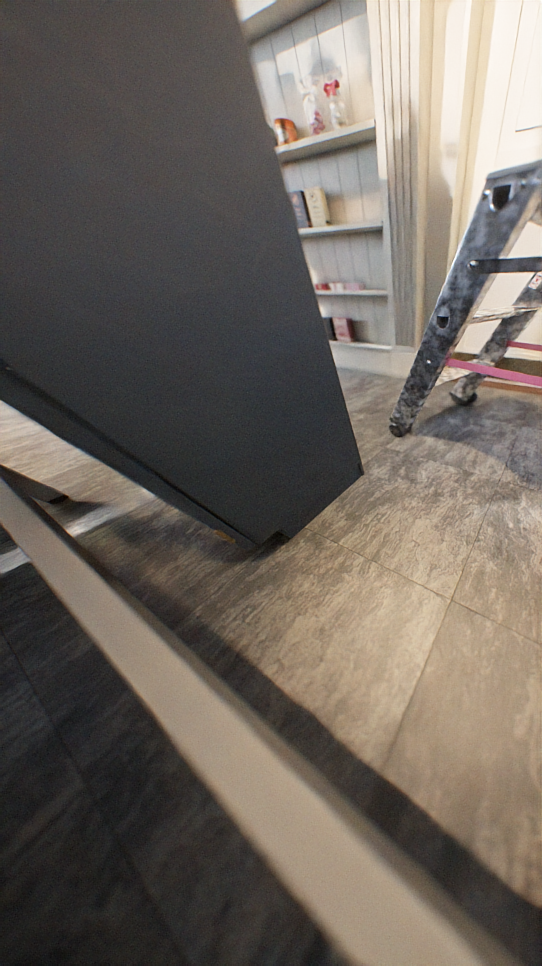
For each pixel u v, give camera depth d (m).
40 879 0.243
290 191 1.110
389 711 0.338
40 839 0.260
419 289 1.123
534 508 0.640
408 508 0.640
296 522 0.557
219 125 0.224
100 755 0.306
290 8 0.734
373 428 0.989
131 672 0.239
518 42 0.684
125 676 0.237
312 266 1.320
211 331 0.279
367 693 0.353
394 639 0.406
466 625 0.422
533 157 0.807
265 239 0.289
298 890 0.153
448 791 0.285
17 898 0.235
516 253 0.994
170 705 0.220
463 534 0.574
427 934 0.143
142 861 0.250
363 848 0.165
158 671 0.240
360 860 0.161
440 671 0.372
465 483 0.719
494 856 0.252
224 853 0.254
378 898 0.151
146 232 0.212
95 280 0.199
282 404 0.398
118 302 0.213
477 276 0.449
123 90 0.178
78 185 0.177
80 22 0.156
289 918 0.228
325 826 0.171
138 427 0.256
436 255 1.052
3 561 0.519
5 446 0.882
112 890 0.238
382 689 0.356
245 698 0.348
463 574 0.496
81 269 0.191
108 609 0.285
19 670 0.374
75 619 0.430
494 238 0.399
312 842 0.167
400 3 0.630
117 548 0.544
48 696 0.350
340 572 0.499
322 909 0.149
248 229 0.272
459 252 0.445
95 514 0.624
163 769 0.298
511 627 0.420
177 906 0.232
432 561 0.519
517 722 0.329
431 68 0.721
